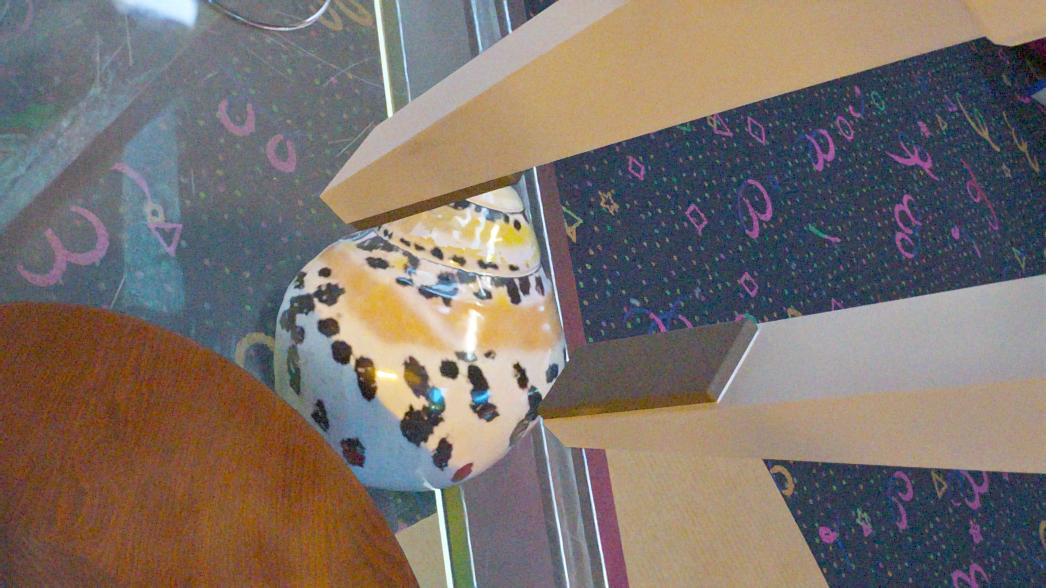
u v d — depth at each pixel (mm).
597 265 2283
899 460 161
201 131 1850
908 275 2982
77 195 895
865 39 117
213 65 804
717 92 132
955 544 2665
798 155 2877
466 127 156
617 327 2251
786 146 2859
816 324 172
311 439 382
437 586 1784
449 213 445
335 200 183
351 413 431
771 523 2288
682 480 2189
